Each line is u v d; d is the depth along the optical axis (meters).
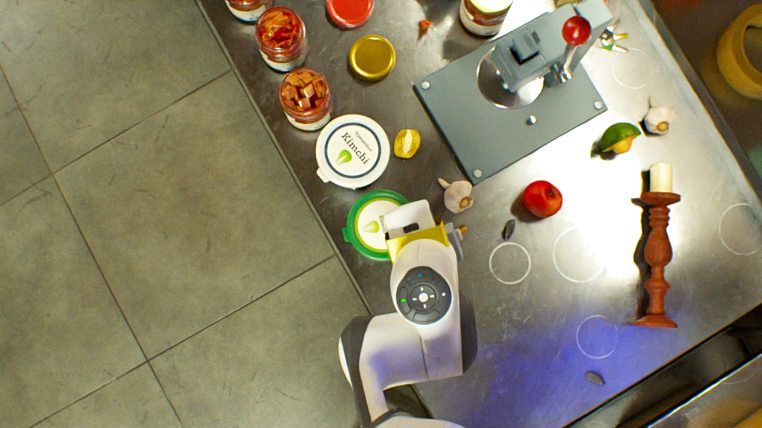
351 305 2.381
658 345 1.501
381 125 1.548
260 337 2.374
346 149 1.402
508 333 1.507
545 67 1.235
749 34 0.996
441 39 1.564
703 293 1.510
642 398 1.859
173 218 2.412
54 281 2.397
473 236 1.525
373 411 1.034
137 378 2.366
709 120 1.505
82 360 2.372
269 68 1.562
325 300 2.383
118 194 2.421
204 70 2.456
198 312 2.384
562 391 1.495
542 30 1.220
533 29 1.220
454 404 1.495
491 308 1.512
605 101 1.548
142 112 2.446
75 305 2.389
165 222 2.411
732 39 0.946
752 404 1.517
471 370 1.501
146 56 2.463
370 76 1.545
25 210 2.420
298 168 1.542
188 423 2.351
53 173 2.432
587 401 1.492
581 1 1.569
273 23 1.472
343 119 1.406
